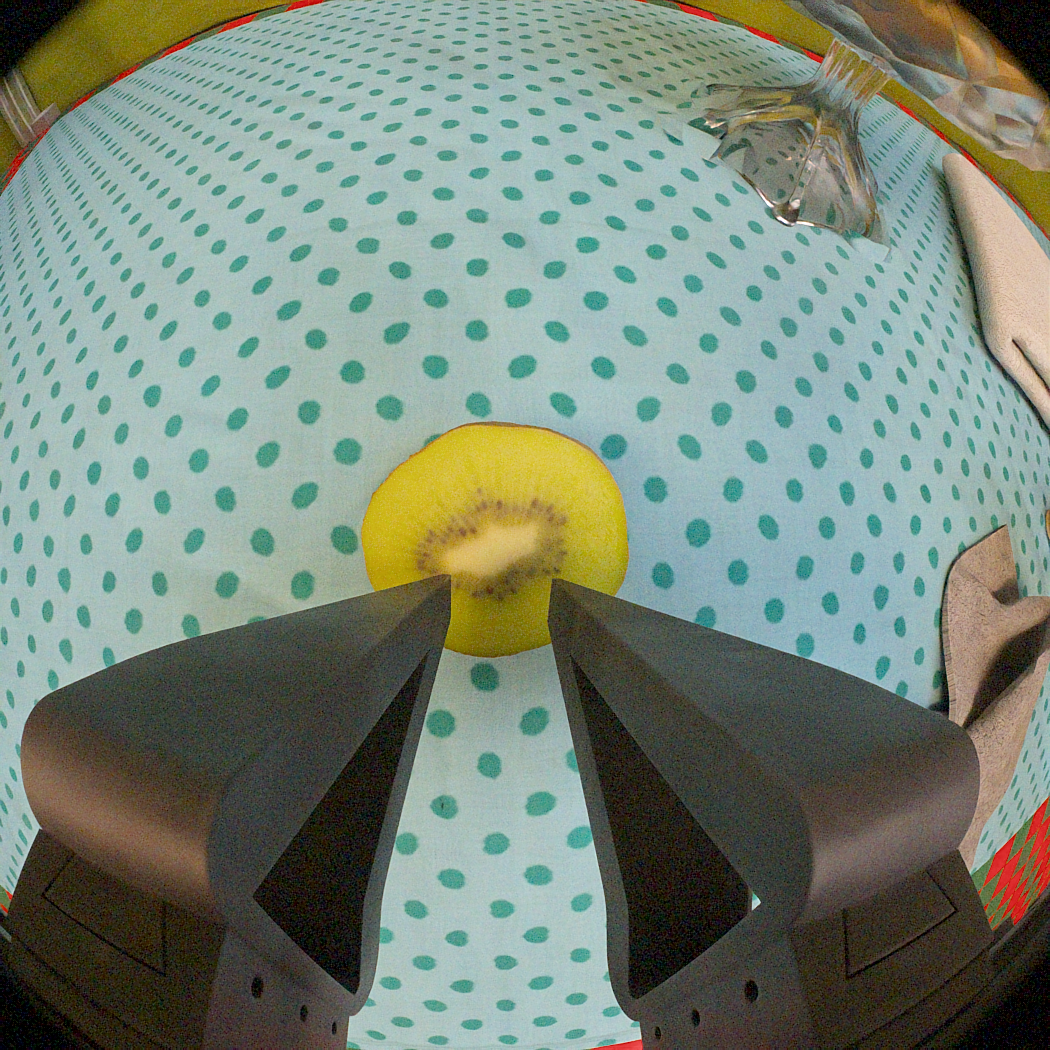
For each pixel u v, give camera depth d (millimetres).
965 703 133
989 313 164
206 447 141
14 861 95
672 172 175
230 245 153
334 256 154
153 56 189
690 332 160
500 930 124
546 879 129
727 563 148
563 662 85
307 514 140
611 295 160
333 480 142
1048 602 121
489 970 121
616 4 216
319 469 143
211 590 134
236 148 162
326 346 149
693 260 166
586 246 163
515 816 132
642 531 148
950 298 187
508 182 166
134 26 128
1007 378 185
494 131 171
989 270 159
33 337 140
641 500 149
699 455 153
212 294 149
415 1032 111
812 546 152
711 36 217
